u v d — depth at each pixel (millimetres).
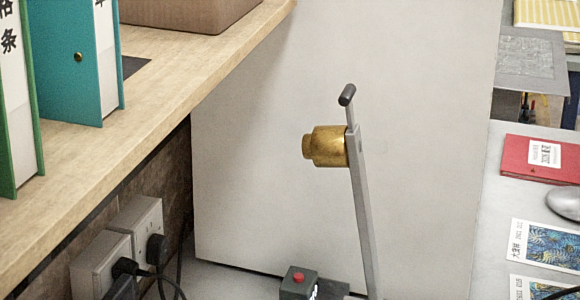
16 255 444
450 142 989
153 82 691
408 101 991
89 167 542
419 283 1077
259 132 1085
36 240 459
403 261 1074
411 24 955
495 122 1692
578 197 1373
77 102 601
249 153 1102
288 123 1063
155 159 1137
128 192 1063
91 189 516
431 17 943
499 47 2001
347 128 828
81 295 938
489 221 1320
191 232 1291
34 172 525
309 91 1035
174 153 1204
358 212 840
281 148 1081
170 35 814
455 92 965
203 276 1178
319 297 1127
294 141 1070
